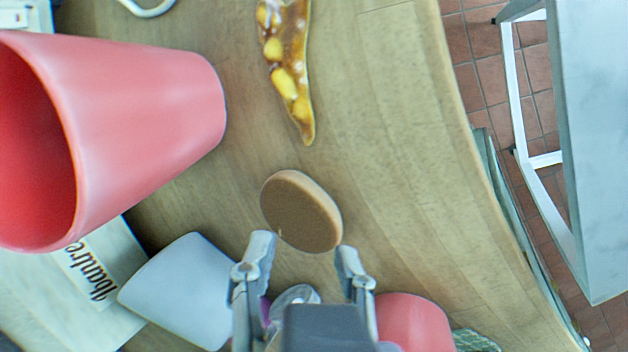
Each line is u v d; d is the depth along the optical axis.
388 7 0.135
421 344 0.083
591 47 0.311
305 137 0.104
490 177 0.548
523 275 0.174
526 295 0.175
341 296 0.099
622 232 0.343
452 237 0.151
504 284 0.167
